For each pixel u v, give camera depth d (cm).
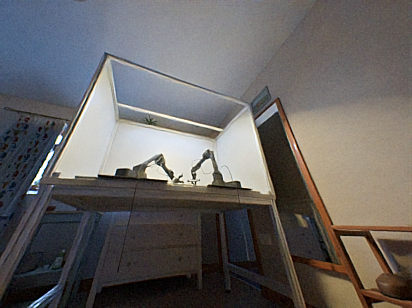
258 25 155.1
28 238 64.6
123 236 155.0
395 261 79.5
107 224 199.9
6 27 159.9
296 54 151.0
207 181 201.5
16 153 195.5
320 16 136.0
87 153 118.4
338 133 107.2
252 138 155.9
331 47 122.3
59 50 176.4
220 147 219.8
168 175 154.2
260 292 152.7
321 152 114.7
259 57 182.0
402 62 87.6
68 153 90.8
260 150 138.7
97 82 106.8
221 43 167.8
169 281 182.8
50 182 71.9
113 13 146.7
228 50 174.1
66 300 134.5
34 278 162.6
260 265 149.8
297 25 156.8
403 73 86.5
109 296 150.4
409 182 78.7
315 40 135.6
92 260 181.1
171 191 91.0
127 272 144.6
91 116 113.5
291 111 144.0
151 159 119.5
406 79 85.2
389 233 82.0
